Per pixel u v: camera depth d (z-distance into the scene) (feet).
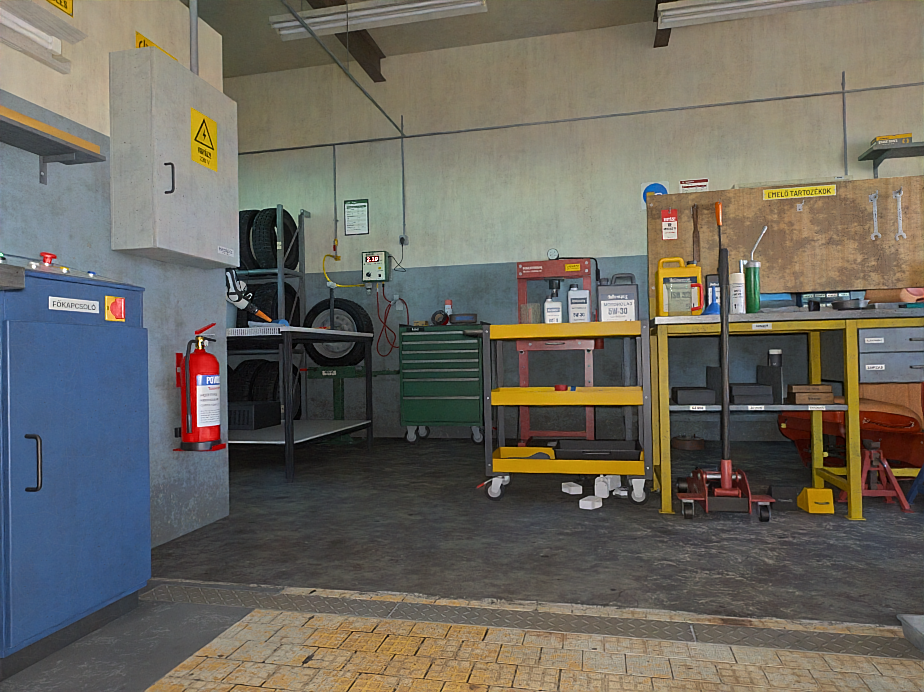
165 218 7.127
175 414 8.136
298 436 12.496
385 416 18.051
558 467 9.487
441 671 4.523
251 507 9.714
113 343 5.427
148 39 7.789
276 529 8.404
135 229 7.050
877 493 8.797
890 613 5.386
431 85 17.817
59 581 4.836
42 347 4.735
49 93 6.365
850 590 5.874
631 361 16.530
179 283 8.272
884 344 8.256
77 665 4.715
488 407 9.712
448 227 17.674
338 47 17.537
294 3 15.332
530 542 7.601
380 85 18.162
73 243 6.614
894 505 9.052
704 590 5.958
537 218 17.114
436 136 17.773
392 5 13.840
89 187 6.840
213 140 8.054
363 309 17.342
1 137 5.717
